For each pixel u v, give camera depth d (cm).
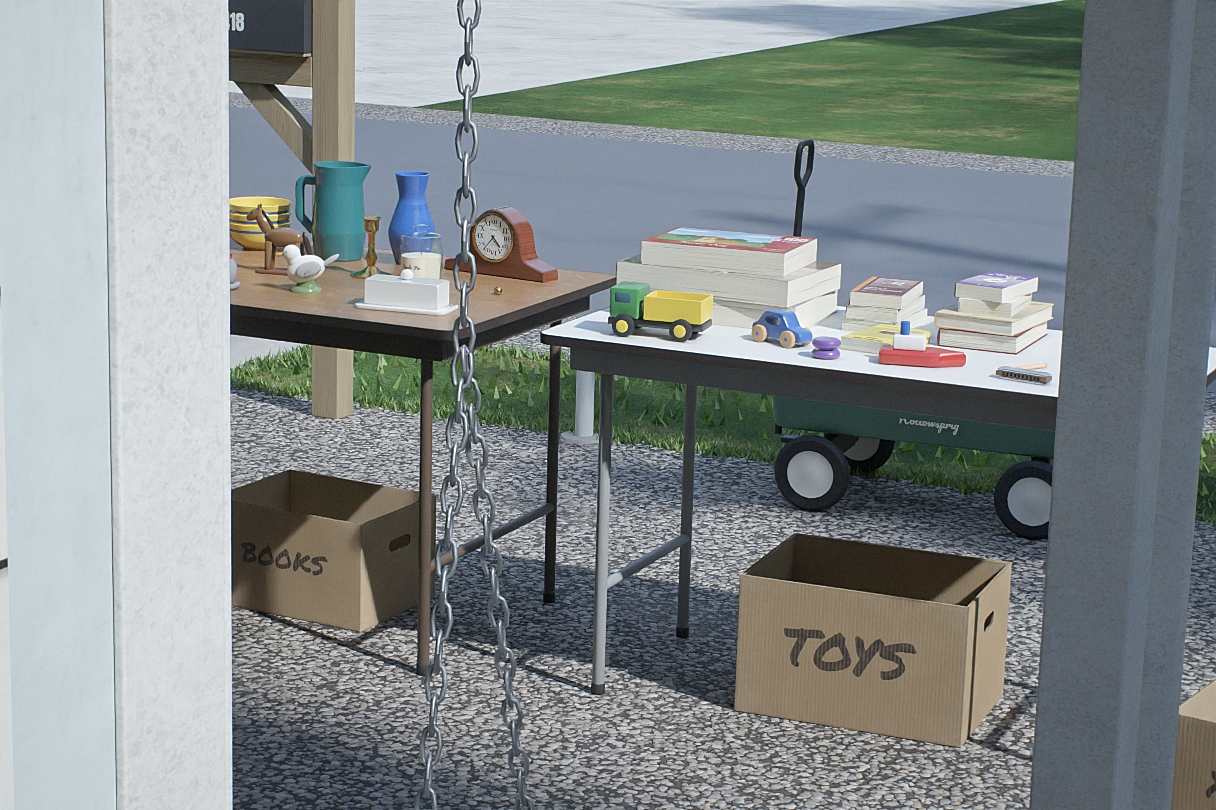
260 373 781.9
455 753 462.9
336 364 719.5
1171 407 313.6
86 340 105.9
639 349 468.8
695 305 471.6
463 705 488.6
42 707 106.2
